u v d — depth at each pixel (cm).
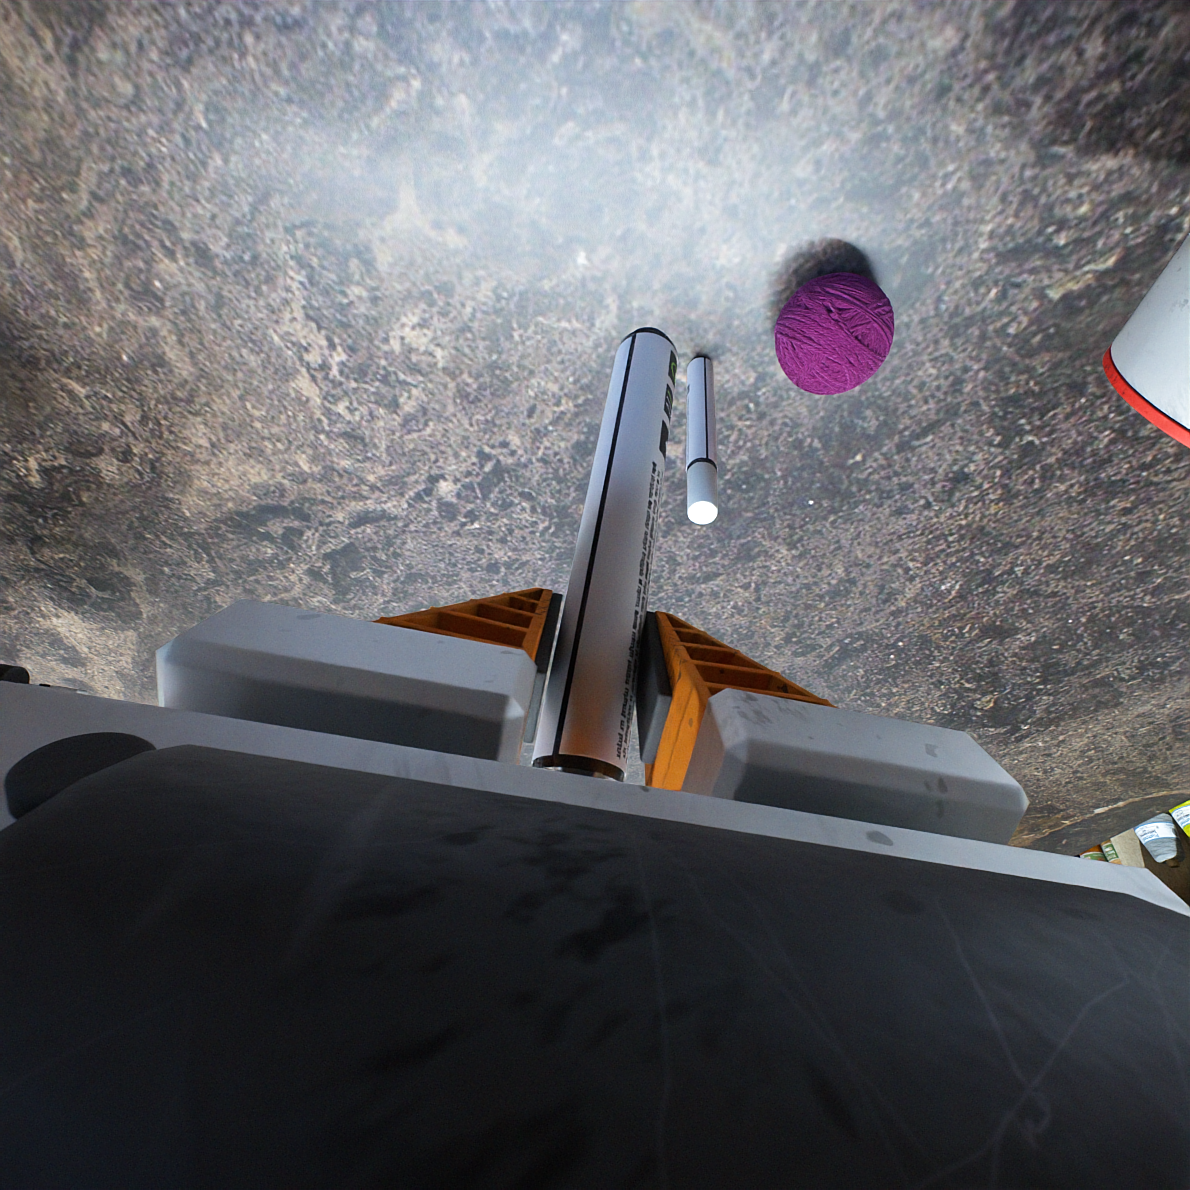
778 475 40.4
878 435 37.6
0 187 30.9
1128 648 50.6
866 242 29.8
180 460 43.4
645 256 31.0
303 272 33.0
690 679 7.3
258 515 46.9
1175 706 56.1
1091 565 44.2
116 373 38.5
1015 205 28.2
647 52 25.2
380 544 48.3
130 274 33.8
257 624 5.1
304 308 34.4
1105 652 51.2
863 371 29.5
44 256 33.4
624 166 28.2
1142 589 45.5
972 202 28.2
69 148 29.4
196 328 35.8
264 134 28.4
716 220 29.6
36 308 35.7
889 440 37.8
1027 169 27.1
